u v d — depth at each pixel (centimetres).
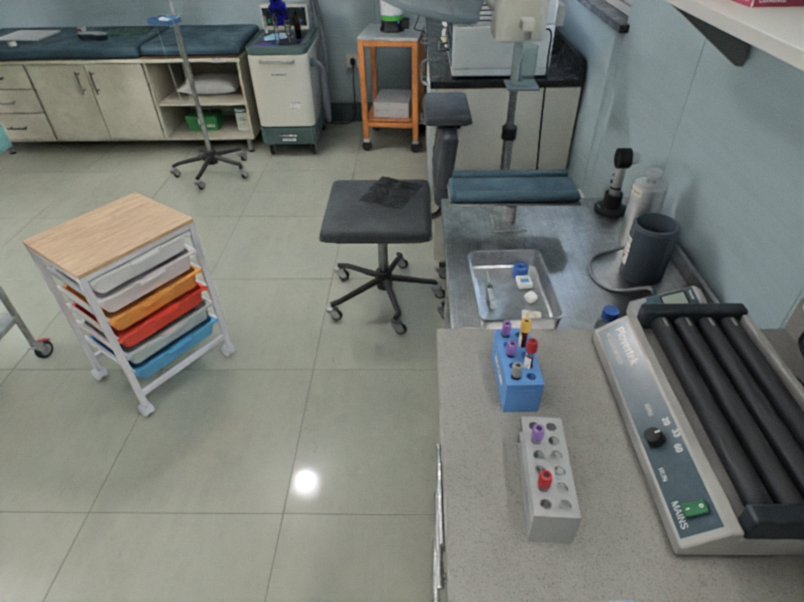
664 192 124.1
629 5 174.5
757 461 64.5
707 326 82.8
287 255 268.1
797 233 91.9
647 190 123.7
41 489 167.0
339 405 191.5
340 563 147.5
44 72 334.6
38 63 329.8
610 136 180.4
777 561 61.9
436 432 181.5
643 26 153.9
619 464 72.3
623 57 168.9
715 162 117.1
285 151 369.9
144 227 169.0
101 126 356.3
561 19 237.0
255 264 262.3
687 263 122.7
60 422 187.7
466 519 66.5
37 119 354.0
